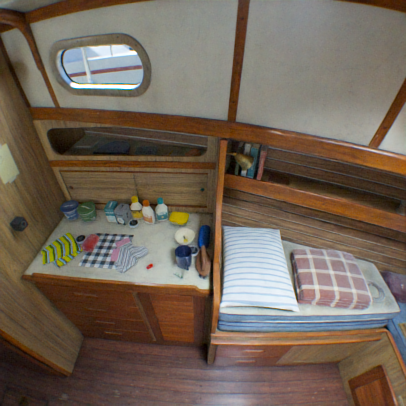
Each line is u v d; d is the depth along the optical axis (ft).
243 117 2.278
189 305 3.395
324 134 2.050
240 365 4.351
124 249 3.567
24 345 3.011
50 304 3.774
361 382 3.530
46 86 2.728
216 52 1.904
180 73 2.147
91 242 3.460
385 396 2.900
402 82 1.473
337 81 1.691
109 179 3.934
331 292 3.017
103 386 4.143
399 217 2.747
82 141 4.407
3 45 2.402
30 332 3.204
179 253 3.388
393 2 1.125
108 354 4.665
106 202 4.298
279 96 1.981
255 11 1.573
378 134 1.816
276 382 4.270
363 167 3.232
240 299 3.030
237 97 2.139
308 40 1.574
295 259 3.581
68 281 3.025
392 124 1.709
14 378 4.002
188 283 3.121
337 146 2.013
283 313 3.101
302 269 3.381
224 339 3.423
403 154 1.835
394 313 3.001
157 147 4.098
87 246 3.388
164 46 1.993
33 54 2.360
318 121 1.990
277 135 2.196
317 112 1.937
